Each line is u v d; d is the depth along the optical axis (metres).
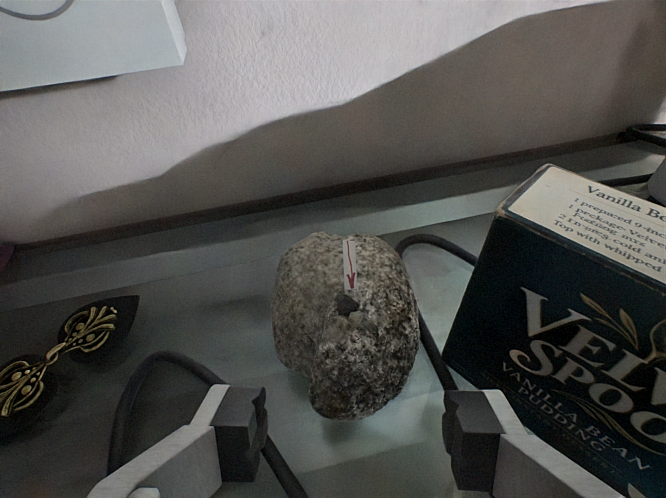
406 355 0.138
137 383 0.159
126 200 0.231
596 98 0.254
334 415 0.129
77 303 0.288
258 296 0.331
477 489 0.085
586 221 0.091
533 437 0.079
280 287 0.157
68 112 0.187
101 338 0.174
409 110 0.229
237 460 0.087
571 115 0.260
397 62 0.206
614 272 0.081
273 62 0.191
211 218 0.256
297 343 0.145
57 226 0.234
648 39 0.230
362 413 0.132
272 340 0.391
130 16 0.135
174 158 0.218
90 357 0.168
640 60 0.240
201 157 0.221
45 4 0.128
